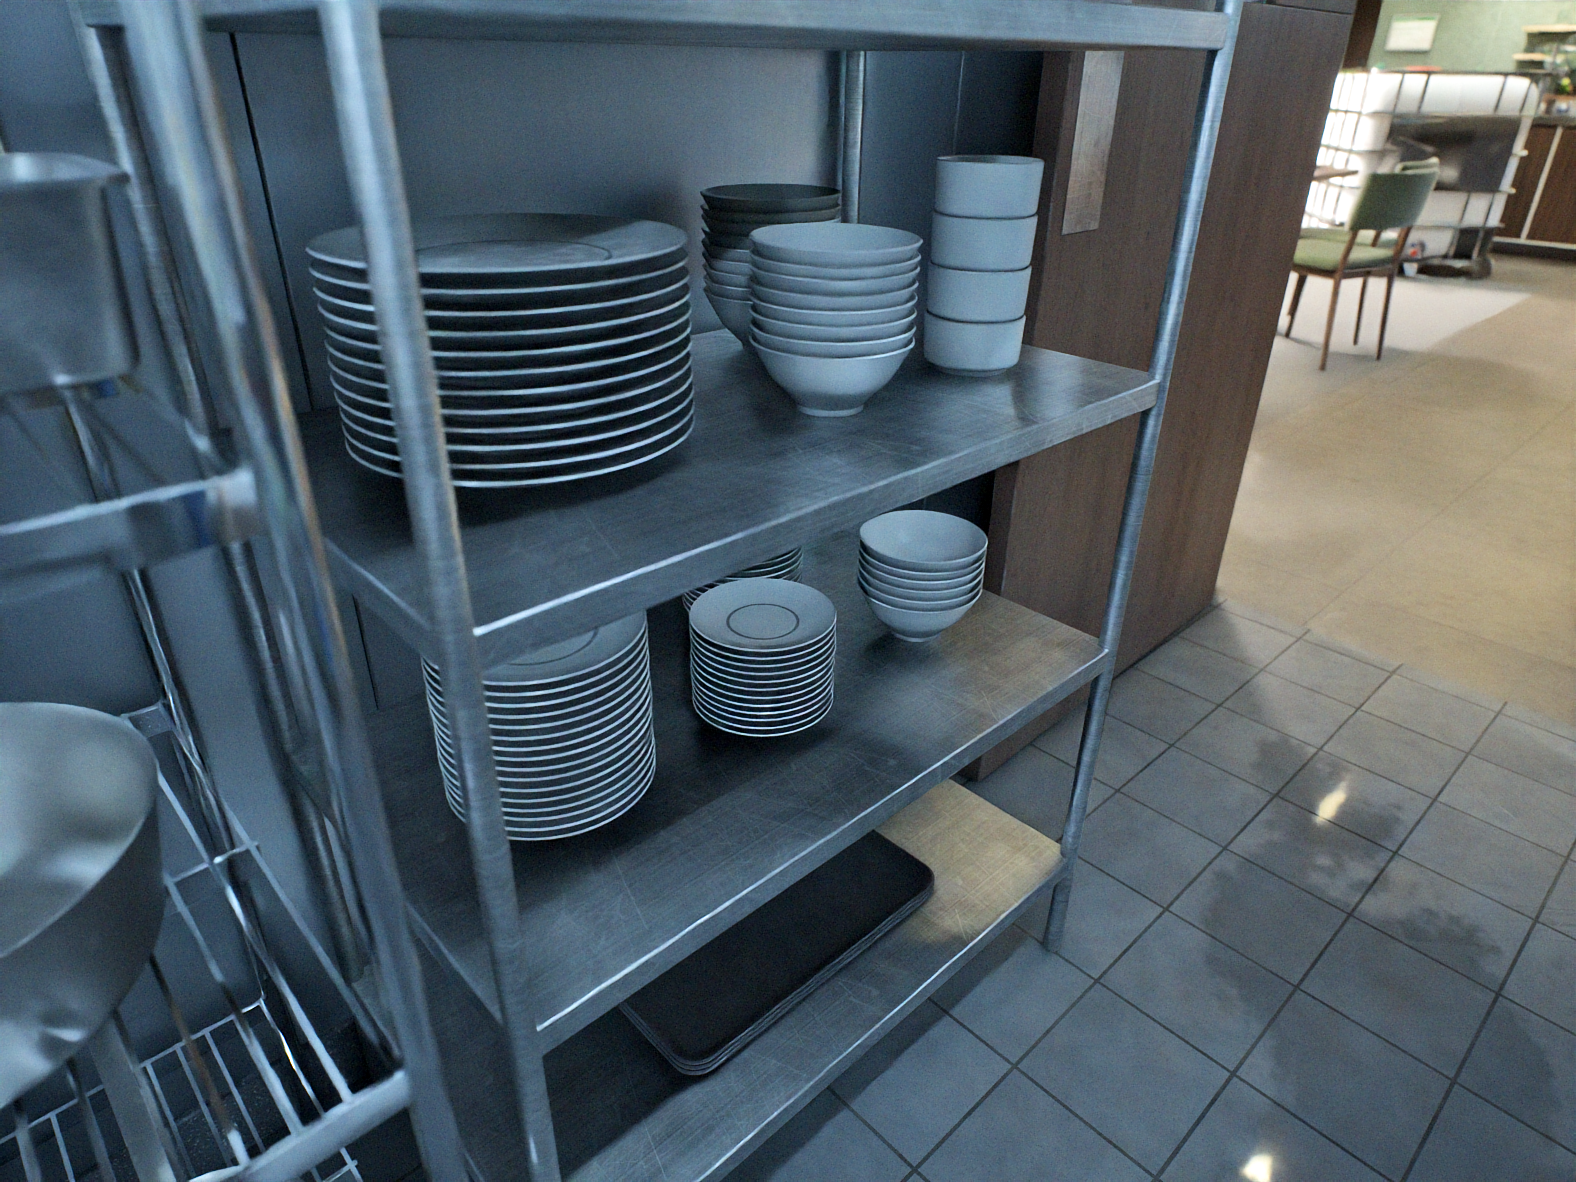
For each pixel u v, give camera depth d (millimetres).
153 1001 1041
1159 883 1579
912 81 1336
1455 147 5962
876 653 1200
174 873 1009
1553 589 2505
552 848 895
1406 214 4110
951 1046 1311
